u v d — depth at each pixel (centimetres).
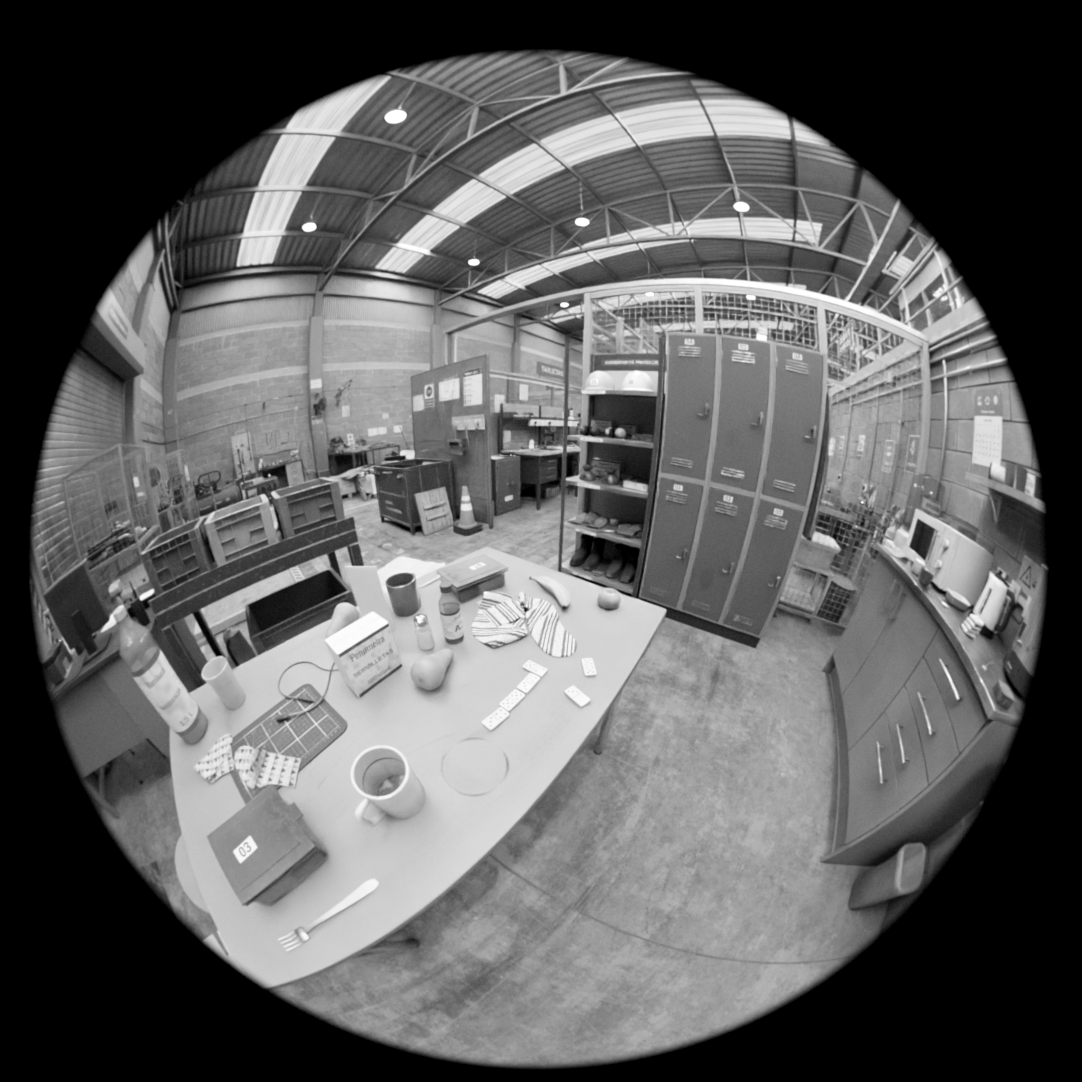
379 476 338.8
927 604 43.6
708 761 97.1
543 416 471.6
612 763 102.9
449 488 352.3
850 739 68.9
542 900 53.1
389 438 810.4
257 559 82.6
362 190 195.2
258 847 13.7
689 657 157.8
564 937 39.9
